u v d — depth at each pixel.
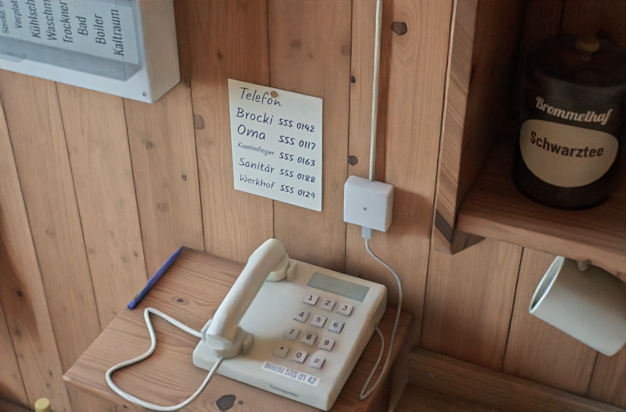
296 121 1.136
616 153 0.822
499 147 0.936
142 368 1.144
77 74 1.155
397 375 1.310
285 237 1.255
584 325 0.904
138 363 1.151
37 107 1.324
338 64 1.067
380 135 1.096
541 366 1.187
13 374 1.766
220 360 1.101
